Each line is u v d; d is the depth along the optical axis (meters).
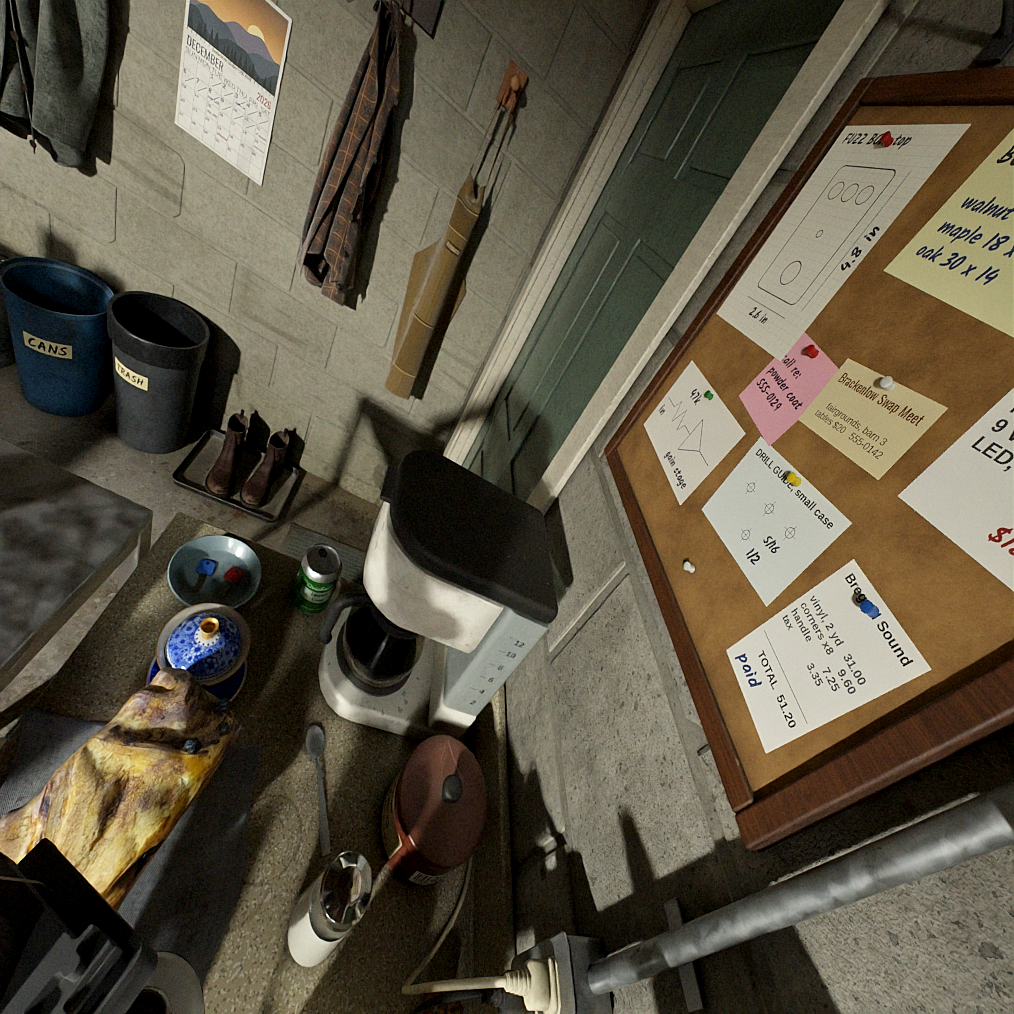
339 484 2.184
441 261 1.535
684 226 0.821
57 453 1.509
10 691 1.094
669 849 0.382
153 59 1.310
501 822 0.594
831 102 0.500
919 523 0.284
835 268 0.403
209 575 0.650
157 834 0.368
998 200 0.301
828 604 0.316
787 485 0.376
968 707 0.232
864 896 0.243
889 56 0.446
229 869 0.473
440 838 0.531
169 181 1.473
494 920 0.536
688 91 1.007
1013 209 0.291
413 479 0.532
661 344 0.655
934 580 0.267
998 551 0.245
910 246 0.346
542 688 0.643
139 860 0.369
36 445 1.486
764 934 0.282
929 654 0.258
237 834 0.494
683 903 0.356
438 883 0.581
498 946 0.514
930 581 0.269
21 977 0.168
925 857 0.223
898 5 0.457
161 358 1.486
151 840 0.363
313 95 1.376
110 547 0.564
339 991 0.466
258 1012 0.425
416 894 0.559
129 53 1.300
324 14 1.280
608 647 0.542
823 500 0.344
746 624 0.369
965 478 0.268
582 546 0.672
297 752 0.579
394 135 1.447
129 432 1.641
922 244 0.338
